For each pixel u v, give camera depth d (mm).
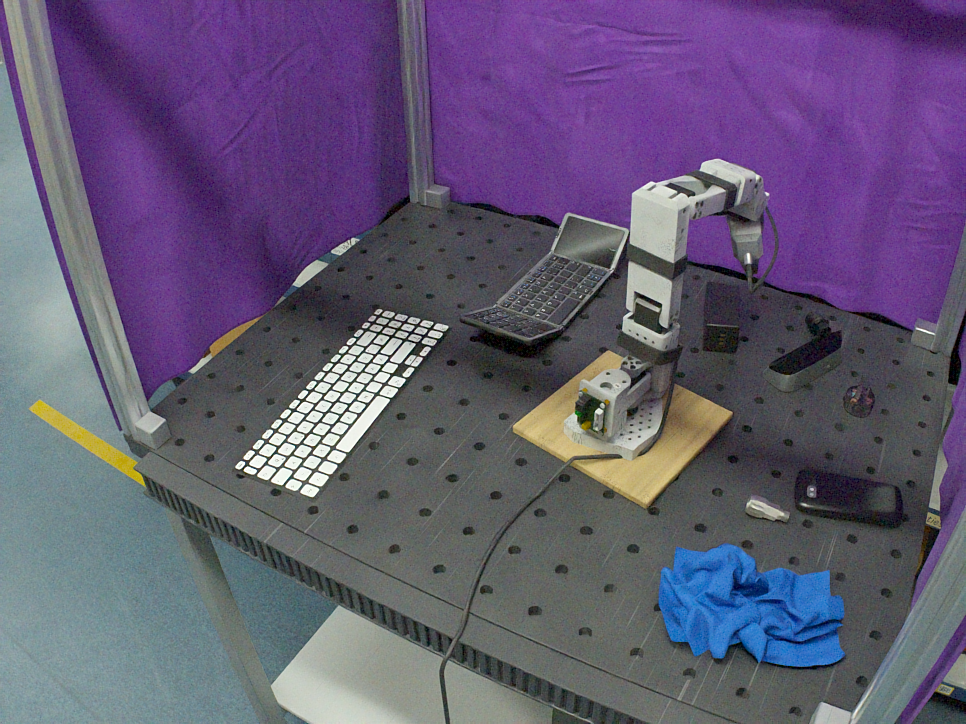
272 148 1040
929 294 1018
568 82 1127
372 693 1354
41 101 669
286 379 1005
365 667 1395
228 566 1854
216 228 1002
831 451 885
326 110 1118
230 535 850
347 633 1451
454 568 783
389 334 1064
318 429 930
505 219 1295
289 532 823
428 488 864
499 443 913
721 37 987
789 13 919
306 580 813
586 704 682
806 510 812
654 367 892
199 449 912
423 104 1248
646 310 852
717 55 1003
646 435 880
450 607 751
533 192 1281
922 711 1480
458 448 909
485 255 1213
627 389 854
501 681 732
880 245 1029
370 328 1075
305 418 949
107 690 1575
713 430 905
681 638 697
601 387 860
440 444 914
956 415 847
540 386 985
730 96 1030
